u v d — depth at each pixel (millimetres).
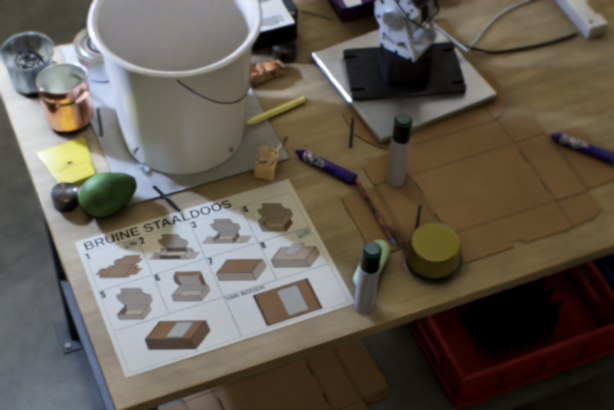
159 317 1874
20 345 2859
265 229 1983
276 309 1882
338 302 1890
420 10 2017
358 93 2145
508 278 1919
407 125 1927
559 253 1950
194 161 2027
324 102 2167
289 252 1953
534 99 2171
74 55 2243
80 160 2077
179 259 1945
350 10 2279
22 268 3004
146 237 1973
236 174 2060
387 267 1934
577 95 2178
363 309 1865
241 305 1887
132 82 1886
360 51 2213
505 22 2302
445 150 2090
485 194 2027
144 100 1909
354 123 2131
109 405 2468
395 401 2471
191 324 1865
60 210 2005
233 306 1886
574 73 2214
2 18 3592
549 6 2332
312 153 2067
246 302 1891
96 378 2508
